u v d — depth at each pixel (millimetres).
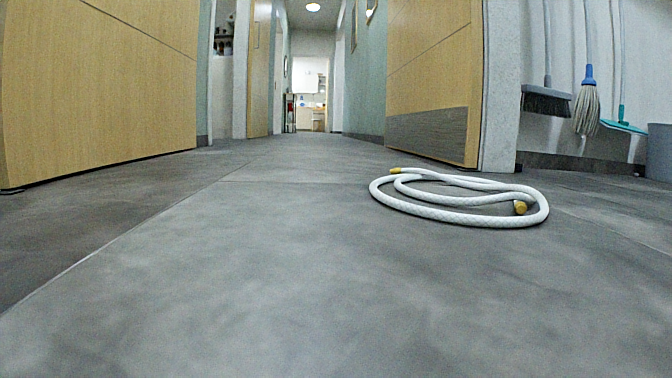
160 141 1012
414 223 318
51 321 112
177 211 334
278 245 249
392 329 140
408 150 1339
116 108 720
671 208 390
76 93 544
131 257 203
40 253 184
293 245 250
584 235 267
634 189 624
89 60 571
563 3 865
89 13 529
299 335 135
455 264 215
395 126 1550
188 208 349
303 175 627
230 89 2666
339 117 7166
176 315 141
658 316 111
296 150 1337
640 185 725
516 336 125
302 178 589
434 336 133
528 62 924
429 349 124
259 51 2846
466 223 303
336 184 534
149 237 247
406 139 1363
